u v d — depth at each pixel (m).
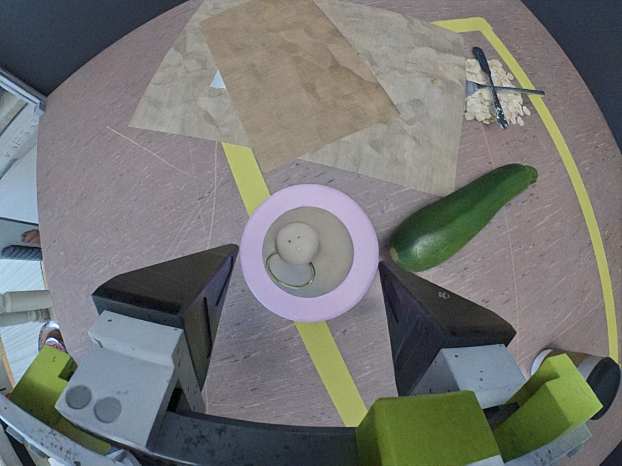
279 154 0.260
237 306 0.247
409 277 0.098
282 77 0.271
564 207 0.249
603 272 0.236
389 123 0.263
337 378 0.236
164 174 0.264
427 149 0.259
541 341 0.231
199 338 0.065
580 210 0.247
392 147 0.260
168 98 0.275
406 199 0.254
